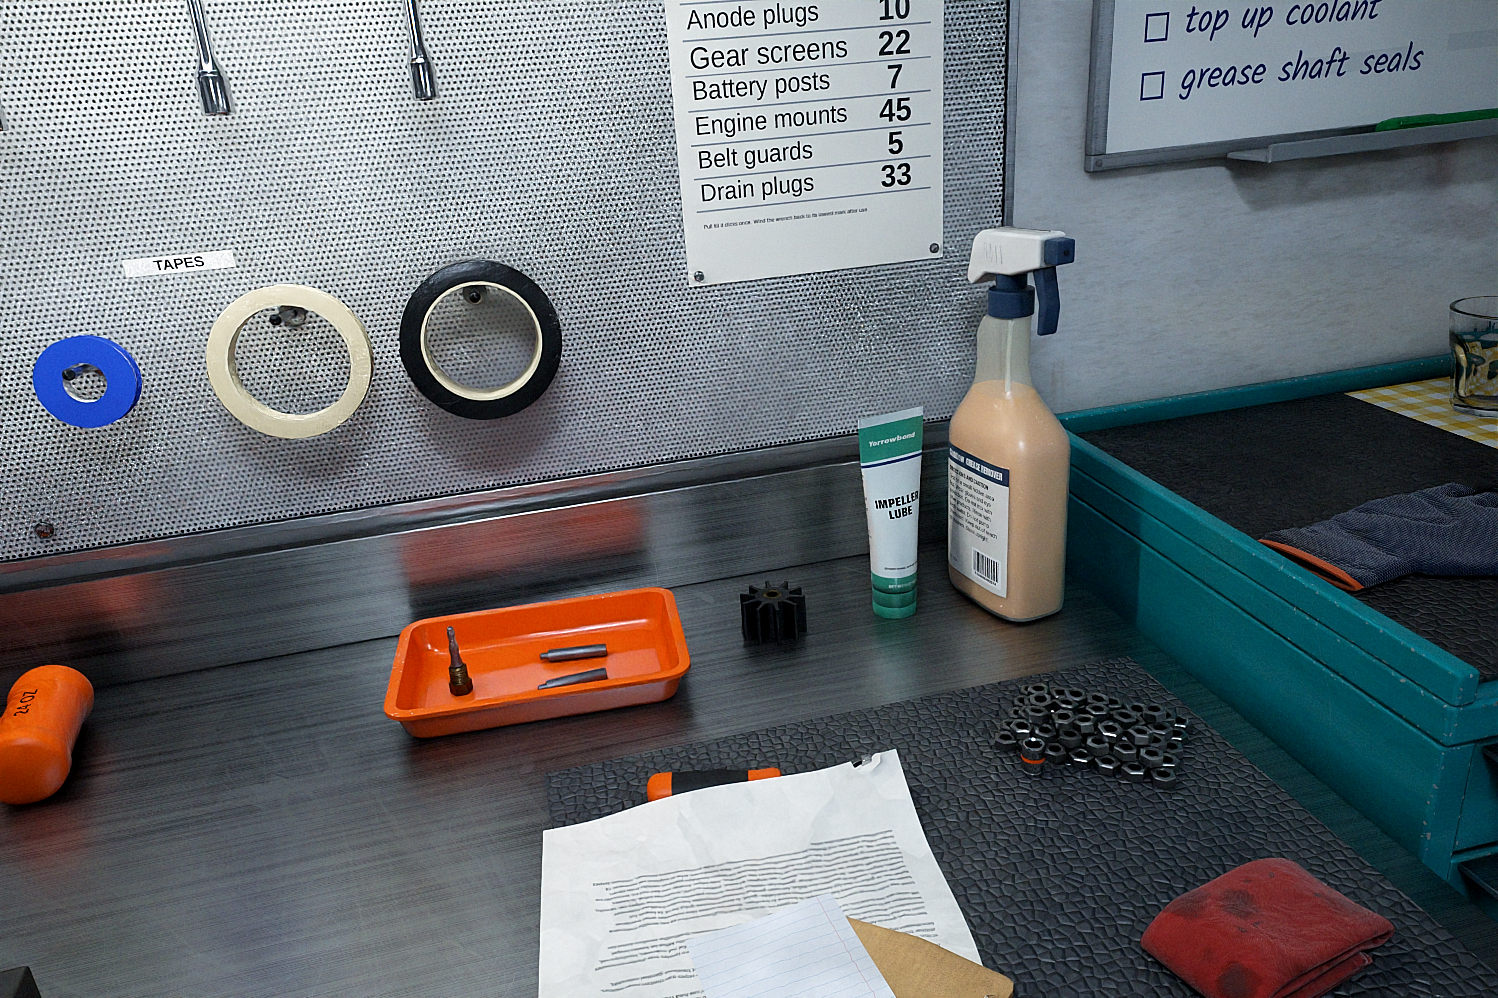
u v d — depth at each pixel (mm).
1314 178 978
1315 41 923
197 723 807
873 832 635
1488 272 1057
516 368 850
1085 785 665
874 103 843
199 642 870
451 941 589
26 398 777
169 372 808
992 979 530
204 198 759
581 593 933
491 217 822
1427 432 930
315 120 758
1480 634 638
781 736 733
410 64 727
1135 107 906
